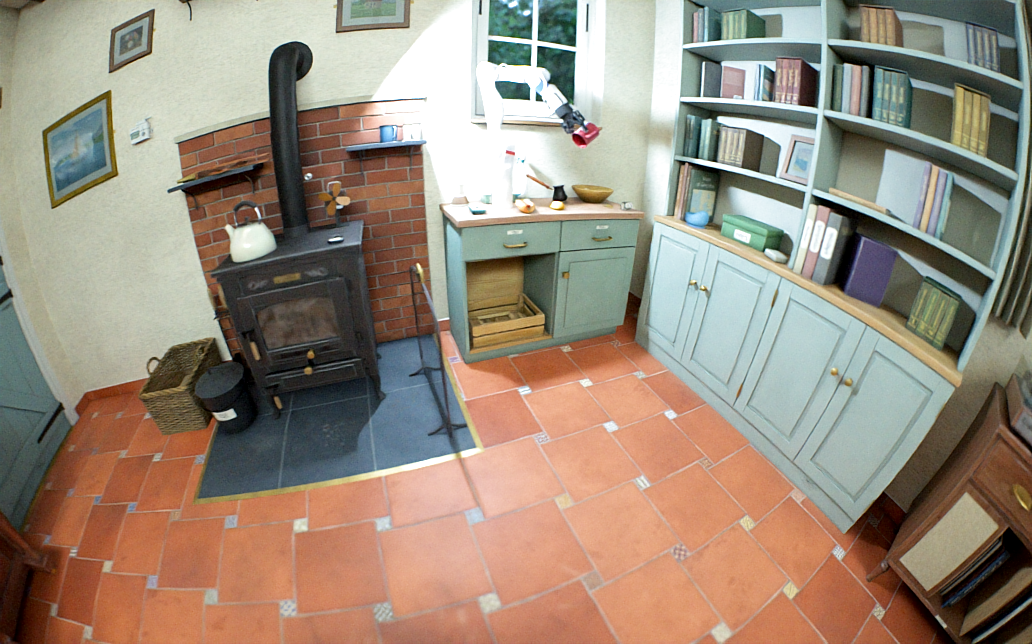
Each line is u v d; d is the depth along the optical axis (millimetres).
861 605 633
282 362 1290
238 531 922
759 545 961
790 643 624
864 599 646
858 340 866
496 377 1811
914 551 536
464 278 1614
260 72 1092
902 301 850
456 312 1878
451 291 1916
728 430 1475
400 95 1415
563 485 1255
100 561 551
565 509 1163
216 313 1447
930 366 605
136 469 989
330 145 1415
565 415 1583
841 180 994
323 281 1219
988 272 399
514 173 1872
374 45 1256
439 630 777
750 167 1318
